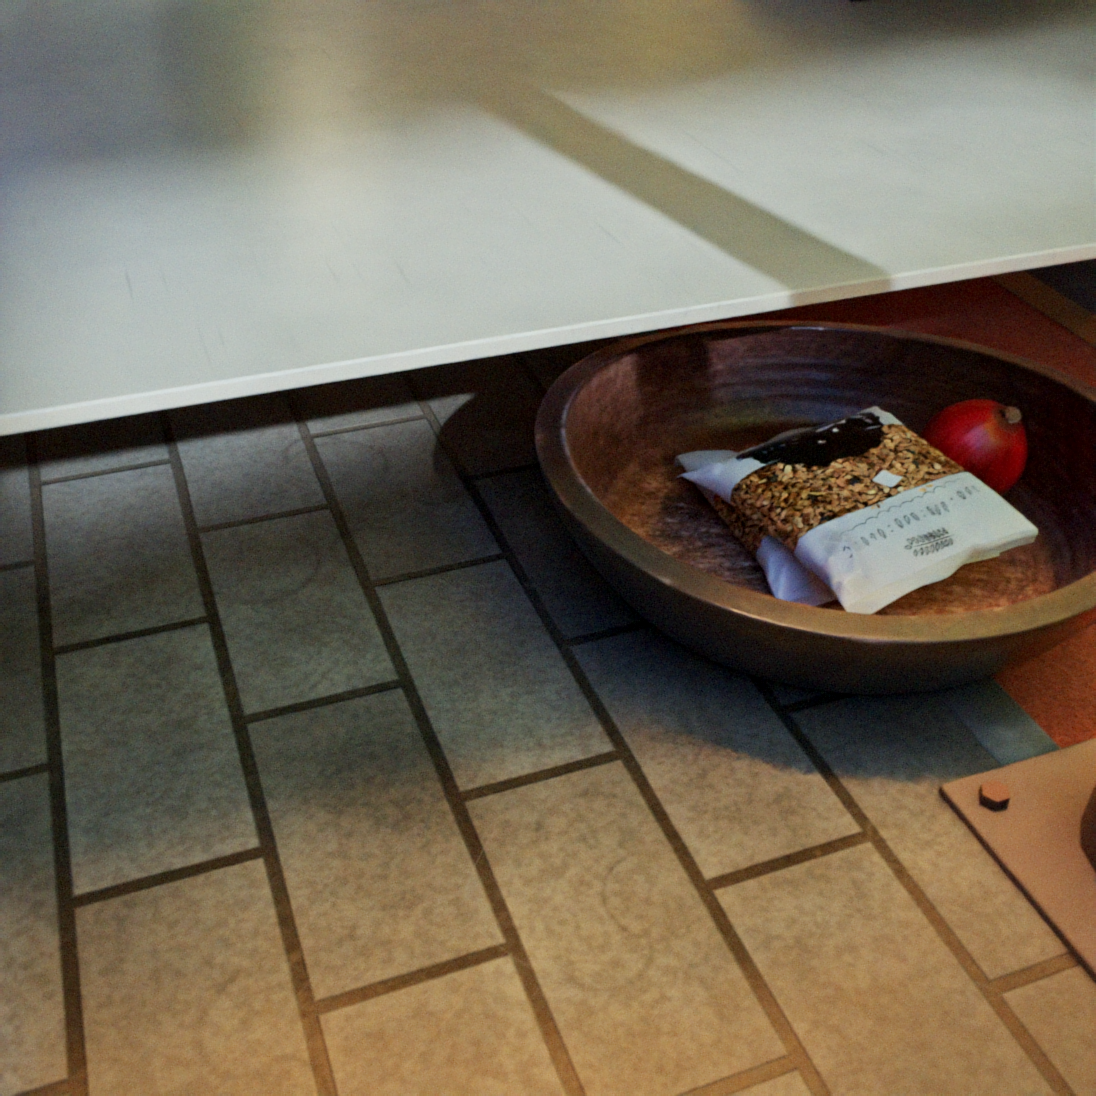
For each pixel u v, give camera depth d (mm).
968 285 1338
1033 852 700
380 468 1023
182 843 704
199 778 744
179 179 918
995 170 964
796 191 920
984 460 897
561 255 817
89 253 807
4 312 736
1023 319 1273
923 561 803
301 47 1215
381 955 646
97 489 991
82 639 844
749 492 849
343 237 835
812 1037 613
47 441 1048
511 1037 610
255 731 776
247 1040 606
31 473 1008
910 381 1011
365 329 726
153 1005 621
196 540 938
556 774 751
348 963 642
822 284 787
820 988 635
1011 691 820
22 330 717
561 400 885
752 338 1012
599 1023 617
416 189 910
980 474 901
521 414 1098
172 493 988
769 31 1295
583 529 775
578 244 833
